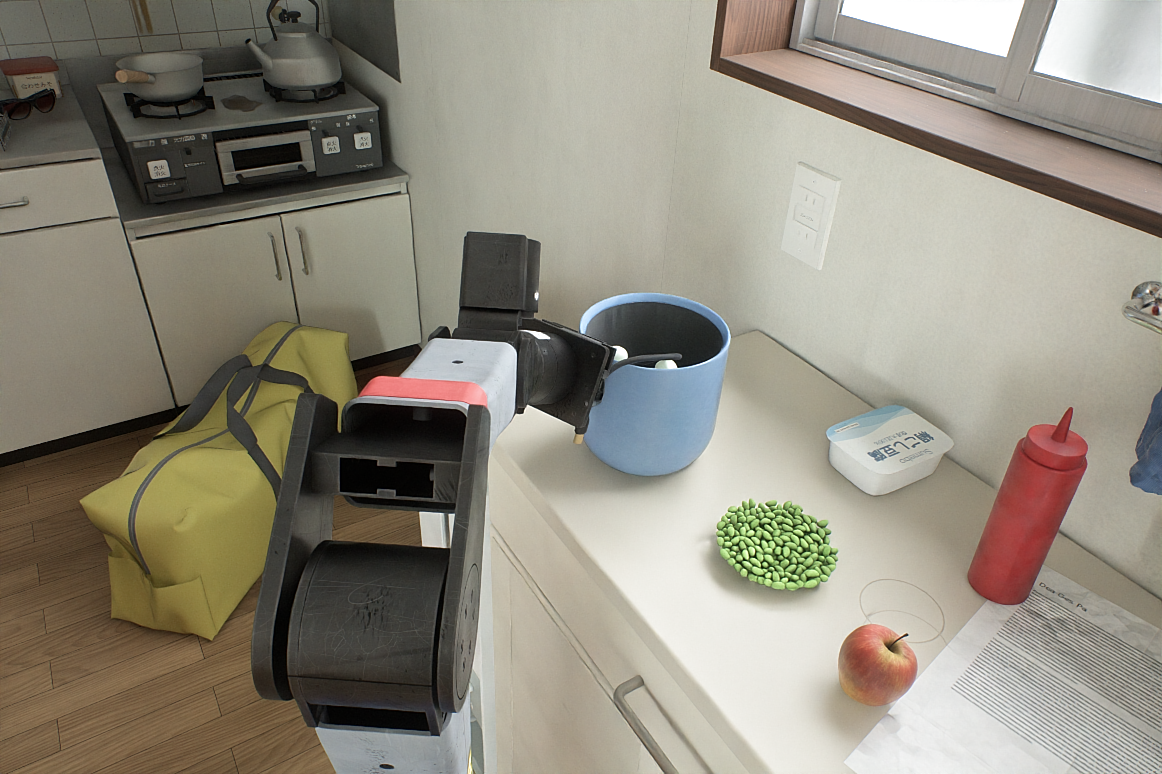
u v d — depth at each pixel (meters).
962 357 0.945
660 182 1.334
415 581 0.330
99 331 2.077
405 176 2.291
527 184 1.722
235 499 1.742
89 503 1.659
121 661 1.732
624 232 1.462
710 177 1.228
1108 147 0.867
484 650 1.289
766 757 0.670
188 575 1.696
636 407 0.855
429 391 0.400
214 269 2.147
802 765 0.666
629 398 0.851
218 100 2.172
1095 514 0.864
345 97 2.238
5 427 2.077
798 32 1.160
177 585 1.684
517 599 1.101
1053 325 0.846
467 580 0.341
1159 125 0.822
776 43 1.169
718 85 1.162
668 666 0.759
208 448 1.795
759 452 0.984
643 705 0.853
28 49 2.182
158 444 1.812
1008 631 0.782
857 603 0.803
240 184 2.113
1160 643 0.778
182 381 2.252
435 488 0.350
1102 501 0.853
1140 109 0.832
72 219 1.924
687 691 0.741
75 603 1.849
